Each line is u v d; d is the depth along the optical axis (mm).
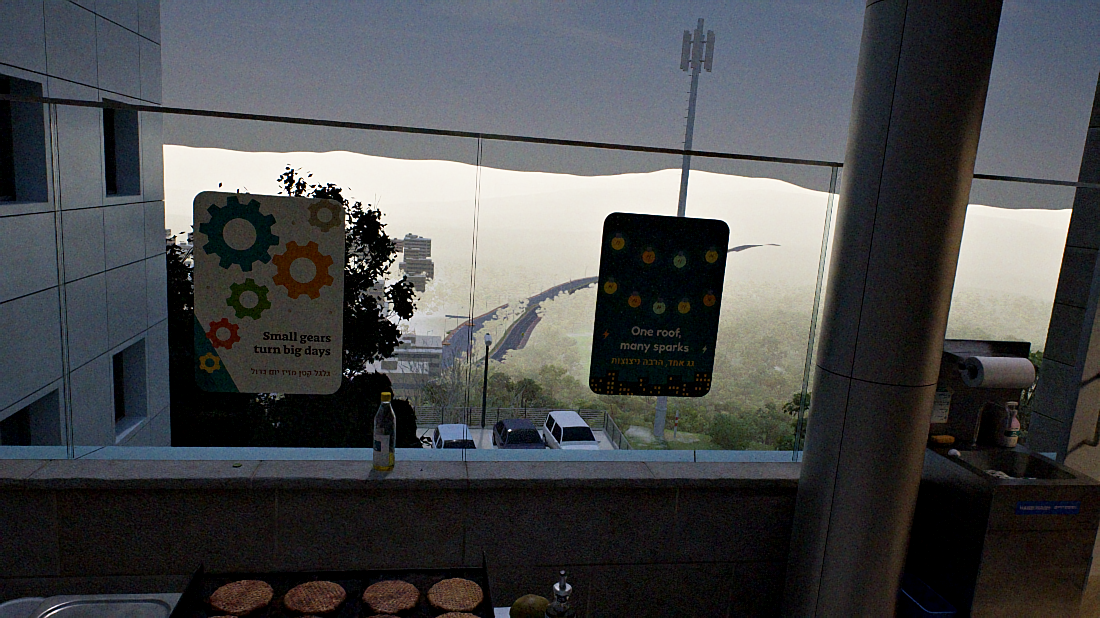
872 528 2505
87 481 2481
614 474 2834
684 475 2875
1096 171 4011
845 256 2470
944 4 2203
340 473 2662
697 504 2909
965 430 2984
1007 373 2770
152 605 1433
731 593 3015
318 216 2593
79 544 2538
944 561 2753
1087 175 4064
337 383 2717
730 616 3034
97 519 2532
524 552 2823
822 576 2602
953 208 2324
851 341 2460
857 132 2425
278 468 2667
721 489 2914
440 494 2722
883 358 2407
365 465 2750
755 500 2948
